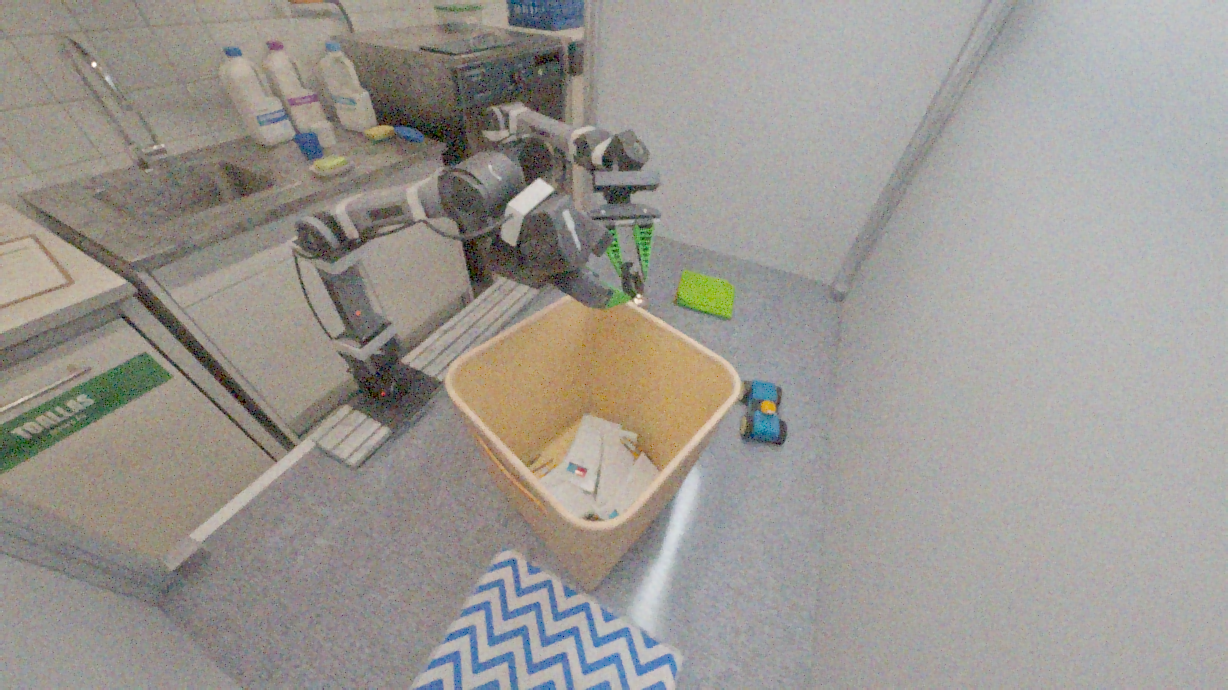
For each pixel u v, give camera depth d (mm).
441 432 828
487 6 2268
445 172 389
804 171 1123
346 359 726
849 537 610
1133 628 230
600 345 744
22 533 449
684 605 625
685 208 1351
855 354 911
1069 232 397
